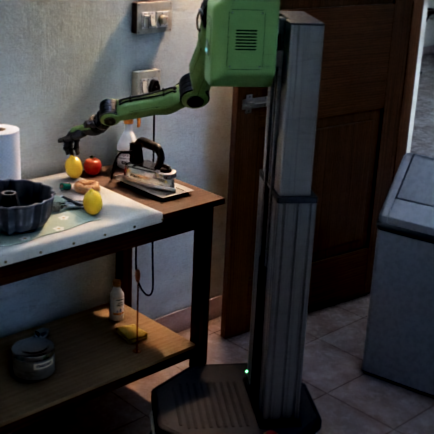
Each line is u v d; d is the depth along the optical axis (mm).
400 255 3272
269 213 2545
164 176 2925
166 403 2776
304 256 2513
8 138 2673
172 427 2655
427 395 3372
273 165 2498
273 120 2503
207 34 2408
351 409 3258
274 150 2484
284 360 2623
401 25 3791
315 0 3471
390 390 3394
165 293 3651
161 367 3028
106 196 2892
